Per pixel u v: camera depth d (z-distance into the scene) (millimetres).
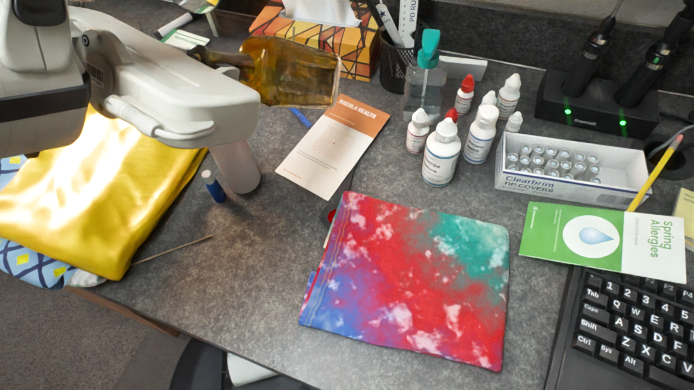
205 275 536
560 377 433
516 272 512
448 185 593
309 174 610
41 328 1323
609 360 432
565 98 618
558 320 470
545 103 624
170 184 587
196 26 850
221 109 267
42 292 1394
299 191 603
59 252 507
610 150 562
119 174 575
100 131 634
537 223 540
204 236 569
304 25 712
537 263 517
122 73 261
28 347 1291
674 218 479
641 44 625
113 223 544
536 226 538
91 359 1257
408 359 462
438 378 449
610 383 424
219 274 535
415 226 545
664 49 523
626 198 532
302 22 718
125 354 1259
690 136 616
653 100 605
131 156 592
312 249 548
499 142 604
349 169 612
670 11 593
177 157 616
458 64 676
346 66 716
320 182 601
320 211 581
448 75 715
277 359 470
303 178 606
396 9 731
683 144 600
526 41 688
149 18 889
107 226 539
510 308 487
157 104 252
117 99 249
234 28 837
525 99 681
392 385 448
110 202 554
